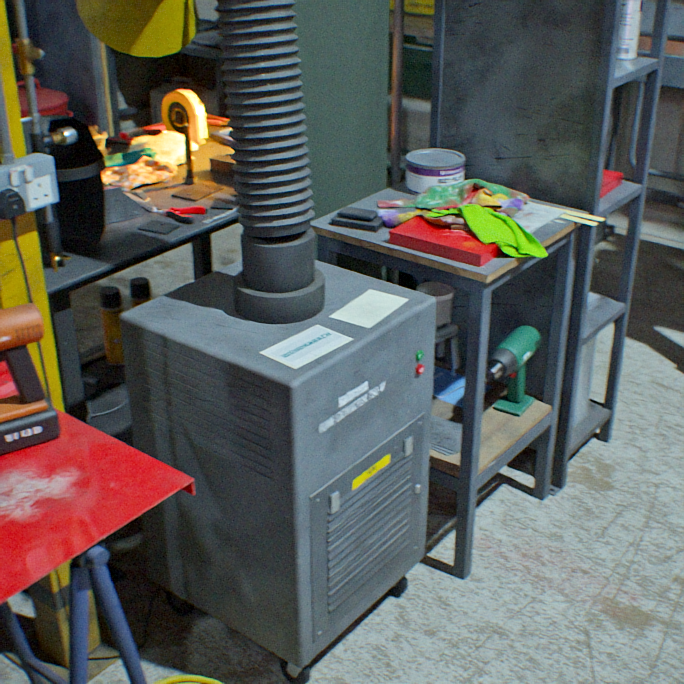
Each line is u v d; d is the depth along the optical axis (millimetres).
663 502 2868
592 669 2304
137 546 2698
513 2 2456
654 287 4181
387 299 2142
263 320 2041
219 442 2028
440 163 2585
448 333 2741
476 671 2301
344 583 2179
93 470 1613
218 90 5197
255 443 1956
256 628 2198
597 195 2517
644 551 2676
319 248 2459
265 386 1874
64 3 4103
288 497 1955
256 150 1919
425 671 2301
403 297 2154
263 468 1966
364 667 2313
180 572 2308
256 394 1899
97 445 1677
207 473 2094
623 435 3181
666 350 3687
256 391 1896
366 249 2368
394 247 2298
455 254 2221
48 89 4159
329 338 1979
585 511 2833
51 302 2187
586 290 2638
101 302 3002
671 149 4482
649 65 2555
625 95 4521
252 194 1953
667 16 2554
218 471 2067
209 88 5706
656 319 3914
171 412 2093
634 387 3448
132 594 2531
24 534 1468
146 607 2489
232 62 1885
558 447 2871
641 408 3325
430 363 2217
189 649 2363
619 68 2497
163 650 2359
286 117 1916
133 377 2132
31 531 1474
